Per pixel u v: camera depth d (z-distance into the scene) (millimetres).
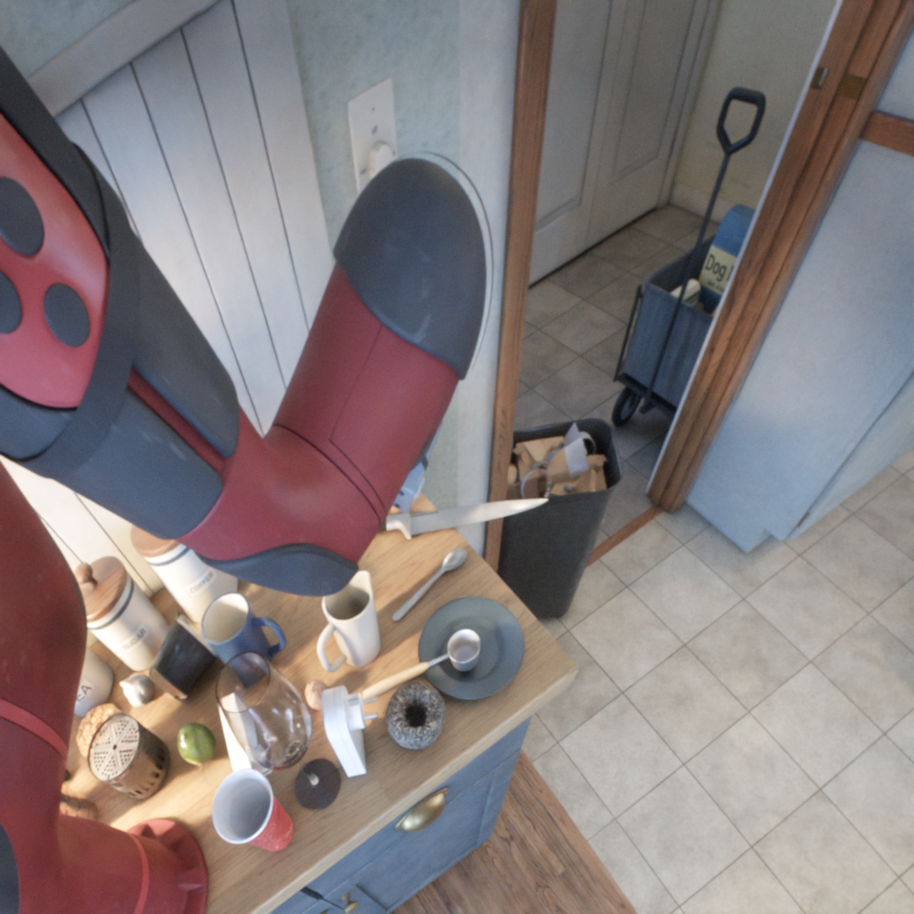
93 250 104
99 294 108
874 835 1135
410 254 174
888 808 1144
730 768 1282
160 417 141
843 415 1038
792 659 1325
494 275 660
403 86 447
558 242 2054
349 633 543
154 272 125
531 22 441
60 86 327
